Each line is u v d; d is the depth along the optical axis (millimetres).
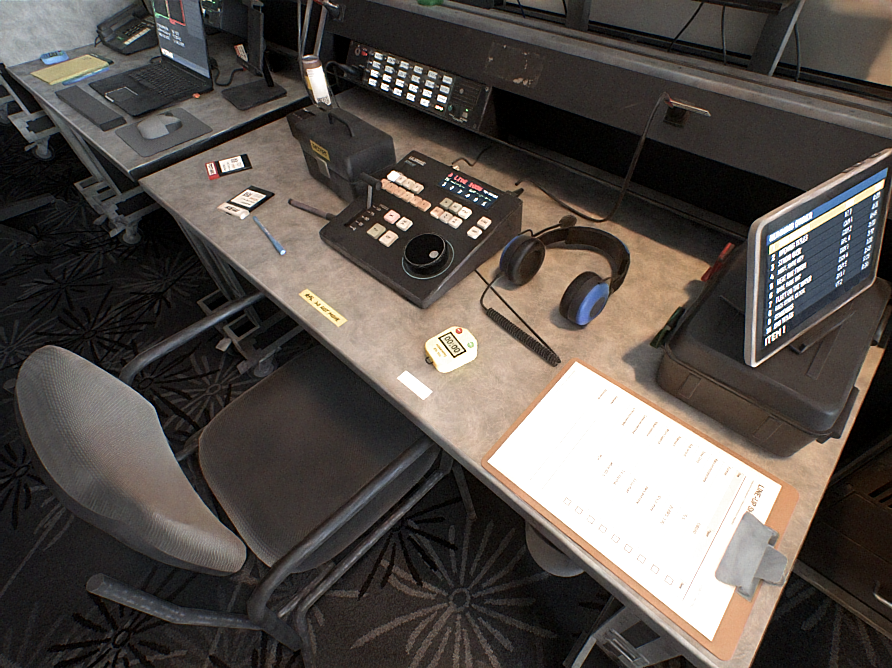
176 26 1395
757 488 557
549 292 790
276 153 1135
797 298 512
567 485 568
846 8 1088
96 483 516
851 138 644
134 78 1448
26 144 2836
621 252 781
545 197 972
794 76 1170
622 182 997
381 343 731
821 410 497
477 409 647
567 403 643
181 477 738
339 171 927
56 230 2242
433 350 695
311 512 839
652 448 595
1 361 1719
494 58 950
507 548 1231
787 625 1097
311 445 926
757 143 709
